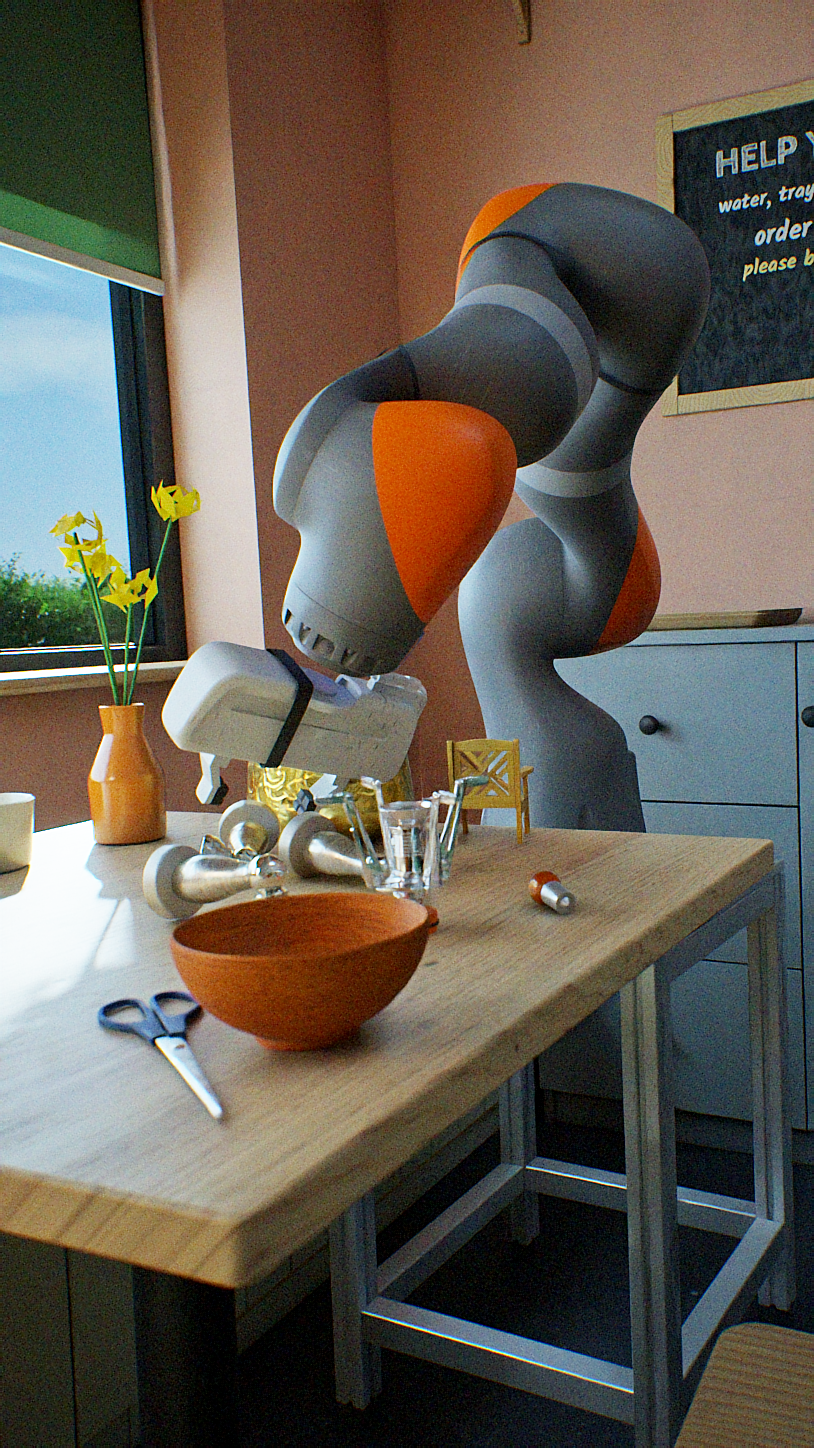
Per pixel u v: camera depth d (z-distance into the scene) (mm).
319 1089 516
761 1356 809
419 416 835
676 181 2408
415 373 928
